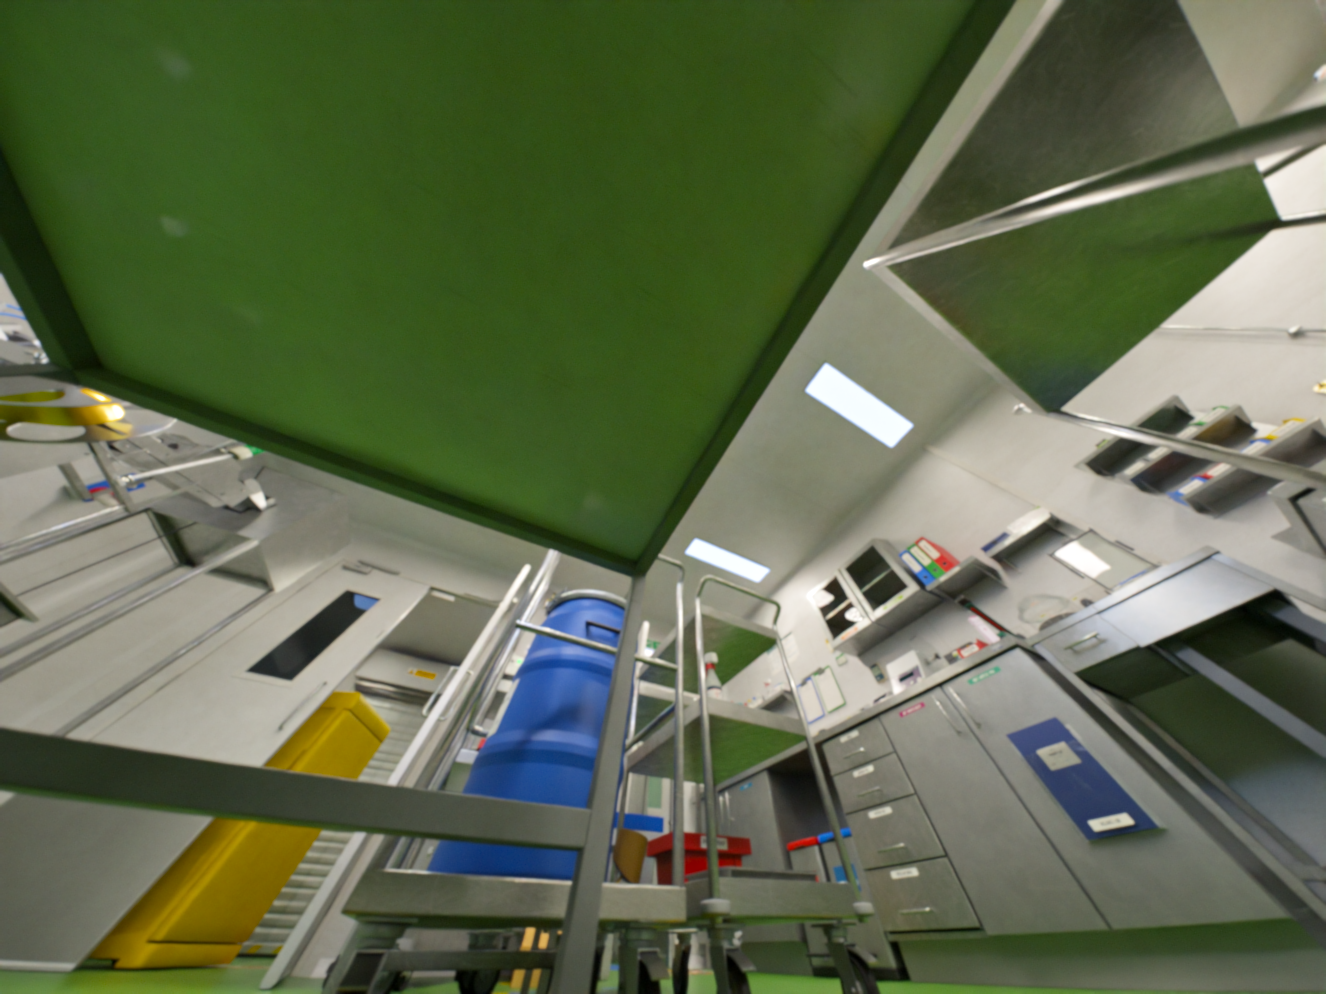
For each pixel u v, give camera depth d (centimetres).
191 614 215.1
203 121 37.8
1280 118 17.4
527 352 53.7
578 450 64.4
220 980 121.9
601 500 71.6
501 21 34.1
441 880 40.6
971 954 110.9
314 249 45.3
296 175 40.8
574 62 35.8
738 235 45.0
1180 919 79.3
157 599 212.3
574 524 75.5
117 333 51.0
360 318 50.5
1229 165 19.7
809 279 47.1
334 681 226.3
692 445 63.9
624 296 49.2
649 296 49.2
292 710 205.5
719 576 374.2
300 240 44.7
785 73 36.4
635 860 54.9
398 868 62.6
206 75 35.7
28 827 136.1
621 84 36.8
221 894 167.2
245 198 42.0
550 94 37.2
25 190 40.7
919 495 264.0
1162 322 61.6
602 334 52.3
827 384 246.4
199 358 53.5
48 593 186.2
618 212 43.5
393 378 55.9
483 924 52.5
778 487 302.7
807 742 94.5
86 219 42.7
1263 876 77.8
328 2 33.0
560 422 60.9
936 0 33.4
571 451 64.5
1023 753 115.7
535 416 60.2
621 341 52.9
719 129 39.0
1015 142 47.5
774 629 129.7
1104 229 53.4
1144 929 83.7
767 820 201.8
